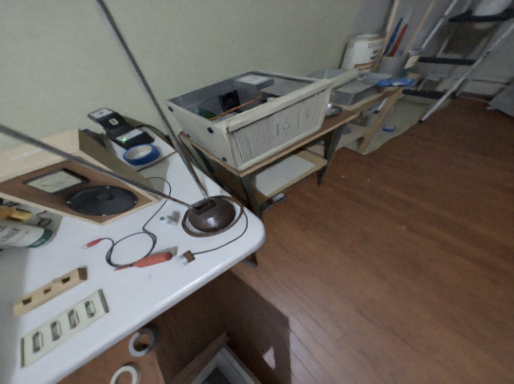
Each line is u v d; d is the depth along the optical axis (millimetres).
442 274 801
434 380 606
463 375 605
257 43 694
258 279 894
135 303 258
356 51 843
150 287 270
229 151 478
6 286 305
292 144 611
